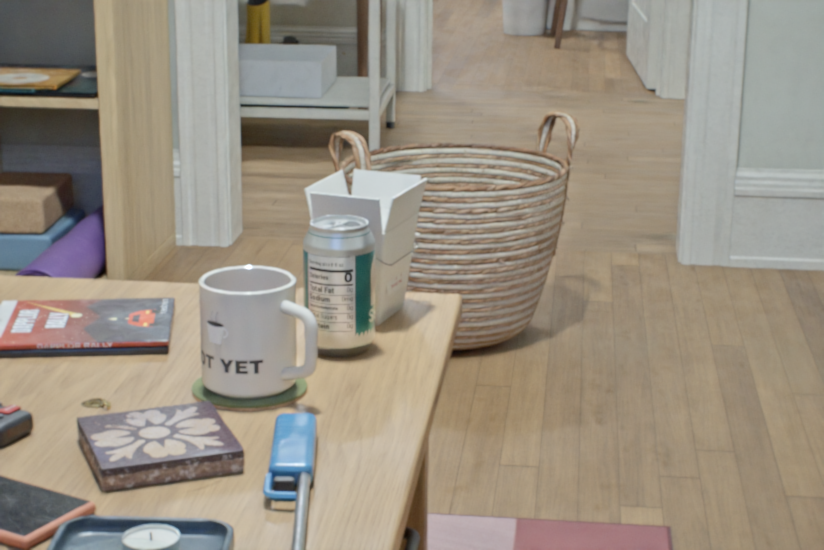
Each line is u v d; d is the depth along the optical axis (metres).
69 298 1.622
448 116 4.883
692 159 3.257
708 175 3.264
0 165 3.400
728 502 2.184
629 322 2.944
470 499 2.185
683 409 2.520
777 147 3.249
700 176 3.269
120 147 2.978
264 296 1.309
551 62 5.936
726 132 3.238
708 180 3.267
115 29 2.916
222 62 3.311
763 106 3.228
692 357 2.759
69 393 1.361
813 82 3.203
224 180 3.381
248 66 4.307
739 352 2.787
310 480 1.174
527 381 2.636
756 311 3.015
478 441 2.385
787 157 3.252
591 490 2.218
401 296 1.590
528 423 2.457
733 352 2.787
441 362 1.447
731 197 3.268
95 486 1.176
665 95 5.220
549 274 3.241
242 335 1.314
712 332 2.892
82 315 1.523
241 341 1.316
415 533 1.249
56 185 3.168
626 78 5.600
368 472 1.205
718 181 3.266
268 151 4.367
